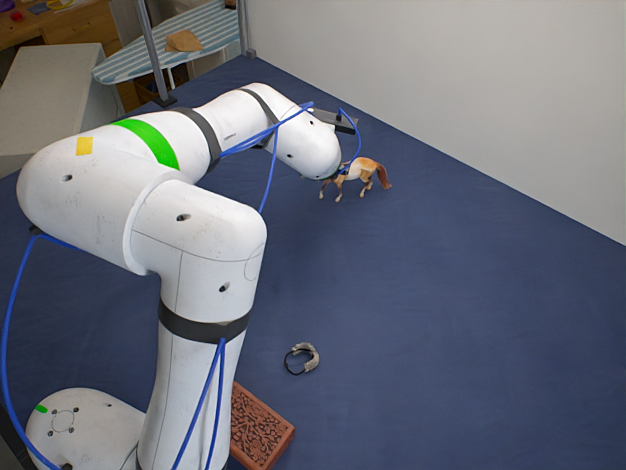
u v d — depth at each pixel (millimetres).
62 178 466
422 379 963
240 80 1653
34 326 1014
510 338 1029
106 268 1118
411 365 982
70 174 464
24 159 1590
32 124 1675
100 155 480
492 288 1114
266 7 1569
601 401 944
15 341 990
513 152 1268
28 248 497
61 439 634
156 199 455
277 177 1338
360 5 1315
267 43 1674
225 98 757
